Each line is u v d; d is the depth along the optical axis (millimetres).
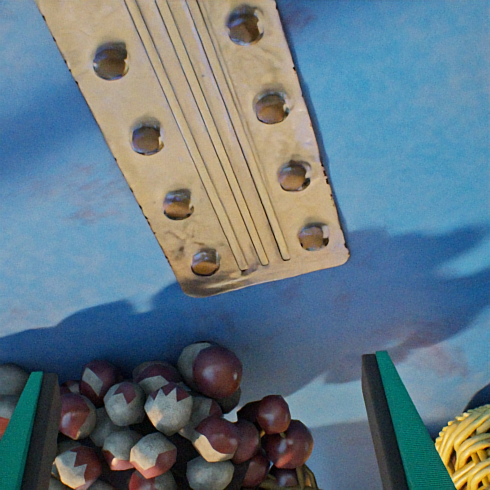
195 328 306
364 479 394
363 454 378
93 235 270
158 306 296
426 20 227
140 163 251
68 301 290
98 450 298
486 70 240
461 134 255
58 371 316
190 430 293
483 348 332
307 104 242
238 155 252
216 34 223
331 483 394
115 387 292
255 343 316
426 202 274
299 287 296
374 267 293
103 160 249
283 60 231
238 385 295
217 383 291
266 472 306
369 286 299
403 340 323
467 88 244
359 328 315
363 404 351
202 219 269
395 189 268
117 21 218
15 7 212
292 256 284
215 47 226
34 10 214
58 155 246
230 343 314
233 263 284
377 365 155
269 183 261
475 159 263
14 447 140
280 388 337
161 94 234
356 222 277
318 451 373
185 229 271
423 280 300
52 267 278
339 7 221
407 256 291
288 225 274
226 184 260
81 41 221
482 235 287
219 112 241
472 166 265
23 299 287
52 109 235
